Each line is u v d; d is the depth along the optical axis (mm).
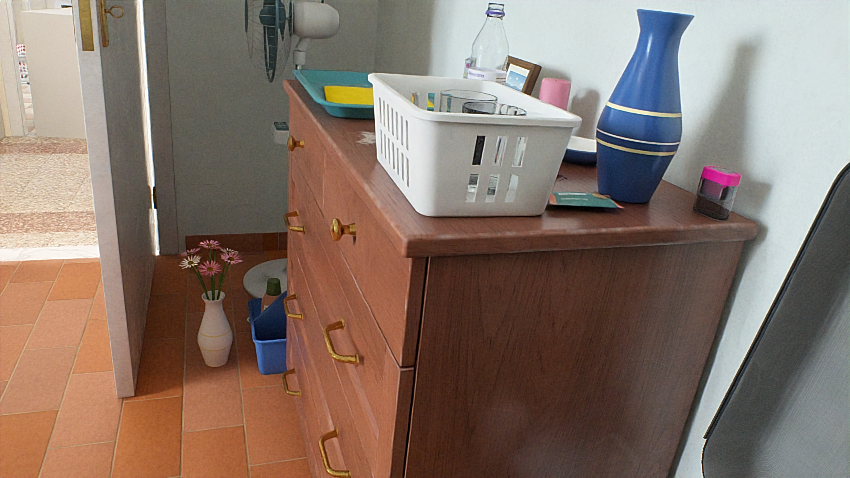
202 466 1379
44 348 1733
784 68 686
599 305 690
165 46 2088
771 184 710
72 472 1319
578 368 720
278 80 2269
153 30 2056
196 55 2142
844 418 578
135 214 1748
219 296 1677
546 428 743
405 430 670
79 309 1946
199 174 2309
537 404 721
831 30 631
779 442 632
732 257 733
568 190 753
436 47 1727
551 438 754
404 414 661
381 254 683
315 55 2277
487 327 649
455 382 665
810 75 656
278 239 2514
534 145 599
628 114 682
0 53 3522
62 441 1401
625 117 684
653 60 669
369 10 2277
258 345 1672
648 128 675
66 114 3755
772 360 595
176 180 2290
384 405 696
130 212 1639
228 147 2305
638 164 695
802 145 670
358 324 807
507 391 696
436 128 563
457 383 666
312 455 1273
